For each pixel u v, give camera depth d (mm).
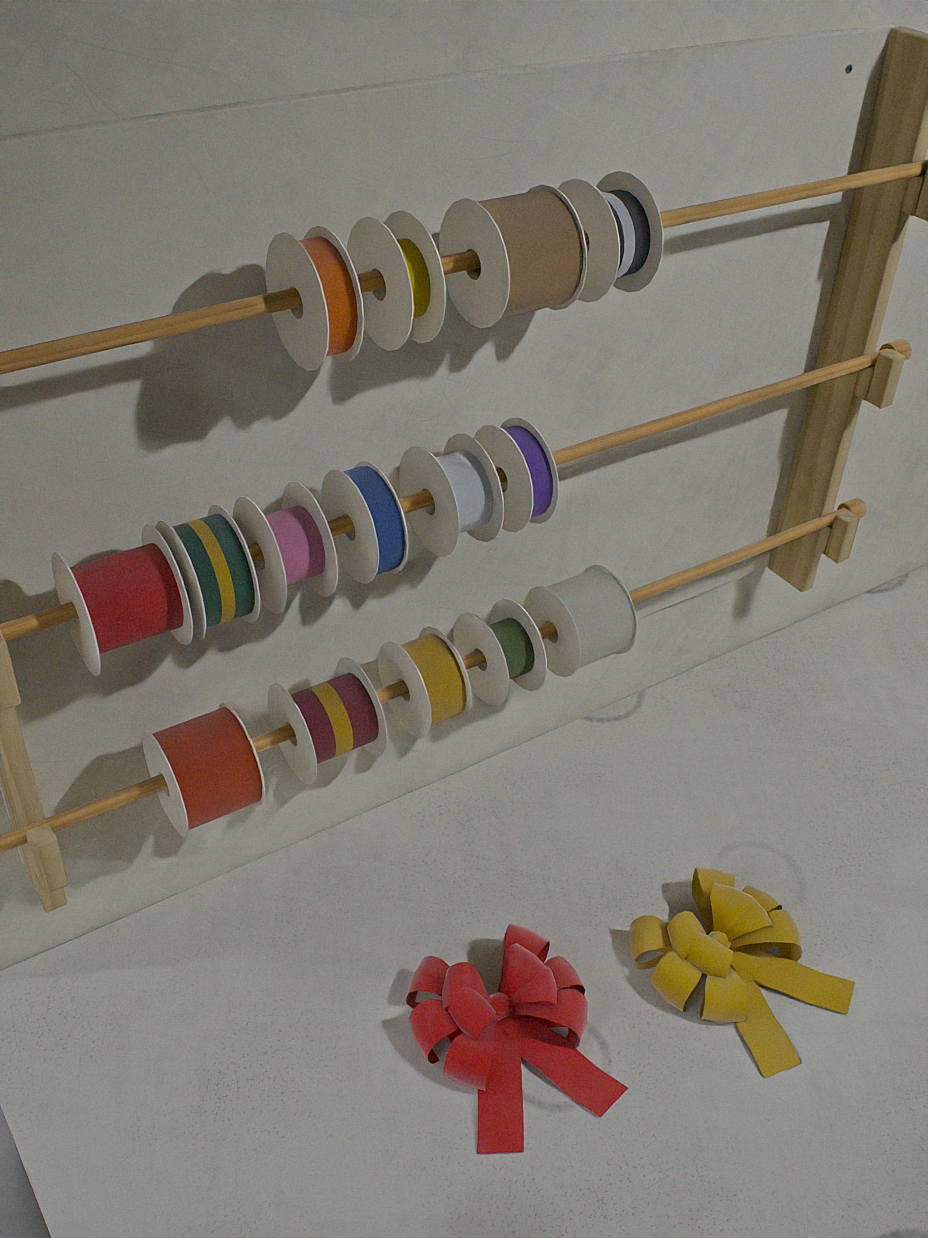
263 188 760
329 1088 953
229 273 779
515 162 855
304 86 750
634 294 991
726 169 971
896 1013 1027
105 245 723
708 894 1080
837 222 1082
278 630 976
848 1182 906
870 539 1450
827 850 1170
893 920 1105
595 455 1073
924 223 1173
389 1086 957
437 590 1055
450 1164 908
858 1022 1018
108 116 694
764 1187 901
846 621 1458
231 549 797
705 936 1025
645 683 1346
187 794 882
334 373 869
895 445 1366
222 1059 969
